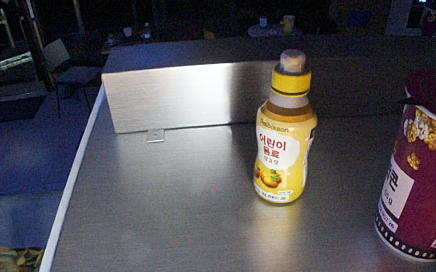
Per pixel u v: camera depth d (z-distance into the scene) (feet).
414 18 12.289
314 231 1.117
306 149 1.072
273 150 1.064
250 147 1.481
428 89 0.804
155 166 1.409
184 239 1.116
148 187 1.313
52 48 11.348
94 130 1.644
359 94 1.559
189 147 1.499
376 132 1.540
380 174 1.317
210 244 1.097
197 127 1.618
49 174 9.974
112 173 1.387
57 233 1.172
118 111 1.519
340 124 1.598
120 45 11.310
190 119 1.583
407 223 0.944
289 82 0.932
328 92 1.542
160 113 1.547
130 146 1.525
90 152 1.506
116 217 1.201
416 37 1.674
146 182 1.336
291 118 0.990
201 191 1.284
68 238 1.136
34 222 8.514
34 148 11.073
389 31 13.229
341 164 1.372
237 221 1.165
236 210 1.204
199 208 1.219
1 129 12.200
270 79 1.478
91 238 1.133
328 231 1.114
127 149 1.509
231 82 1.473
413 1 11.425
